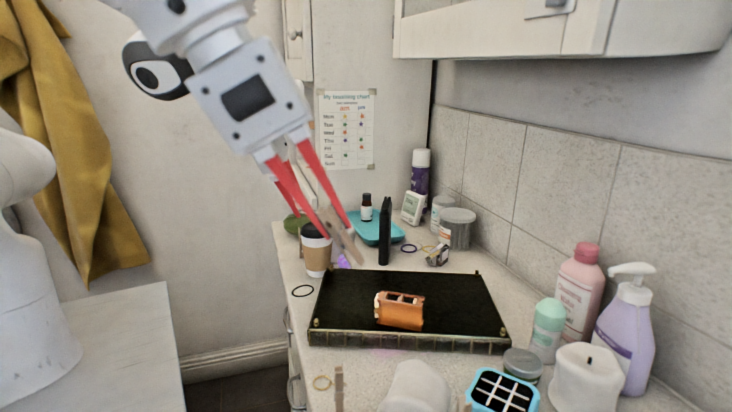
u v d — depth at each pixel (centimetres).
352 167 112.8
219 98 32.5
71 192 122.4
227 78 32.0
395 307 61.2
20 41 108.8
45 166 67.9
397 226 102.7
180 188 144.6
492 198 90.0
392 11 102.5
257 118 33.2
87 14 122.0
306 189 120.7
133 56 54.1
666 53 46.7
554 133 71.1
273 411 156.3
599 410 48.9
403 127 113.4
